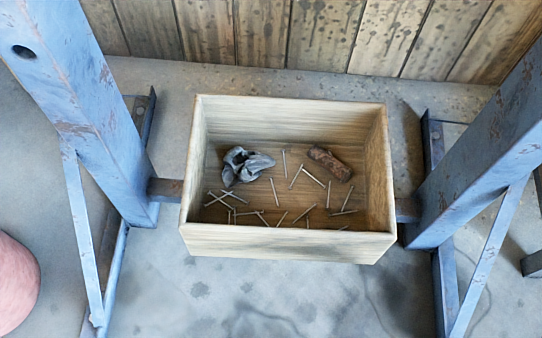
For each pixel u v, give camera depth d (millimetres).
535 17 1044
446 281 1041
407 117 1225
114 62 1277
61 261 1046
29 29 483
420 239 990
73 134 686
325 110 891
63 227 1079
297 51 1212
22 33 490
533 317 1018
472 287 832
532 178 1159
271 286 1033
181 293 1022
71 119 647
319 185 973
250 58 1249
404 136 1201
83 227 809
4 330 954
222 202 948
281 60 1247
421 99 1250
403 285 1041
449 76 1254
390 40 1145
